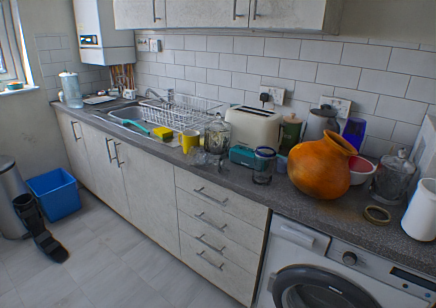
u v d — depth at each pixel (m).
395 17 0.853
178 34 1.542
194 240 1.215
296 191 0.822
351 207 0.746
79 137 1.679
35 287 1.276
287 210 0.750
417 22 0.814
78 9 1.657
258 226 0.896
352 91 1.048
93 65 2.019
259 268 1.012
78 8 1.653
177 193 1.152
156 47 1.660
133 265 1.499
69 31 1.772
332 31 0.891
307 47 1.098
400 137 0.988
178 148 1.104
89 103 1.716
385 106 0.985
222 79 1.458
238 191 0.853
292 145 1.144
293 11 0.799
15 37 1.620
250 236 0.944
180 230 1.265
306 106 1.204
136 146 1.175
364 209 0.712
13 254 1.468
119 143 1.319
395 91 0.942
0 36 1.541
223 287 1.215
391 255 0.589
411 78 0.890
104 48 1.643
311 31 0.873
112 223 1.838
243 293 1.124
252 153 0.935
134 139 1.180
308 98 1.183
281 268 0.930
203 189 1.018
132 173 1.369
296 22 0.807
